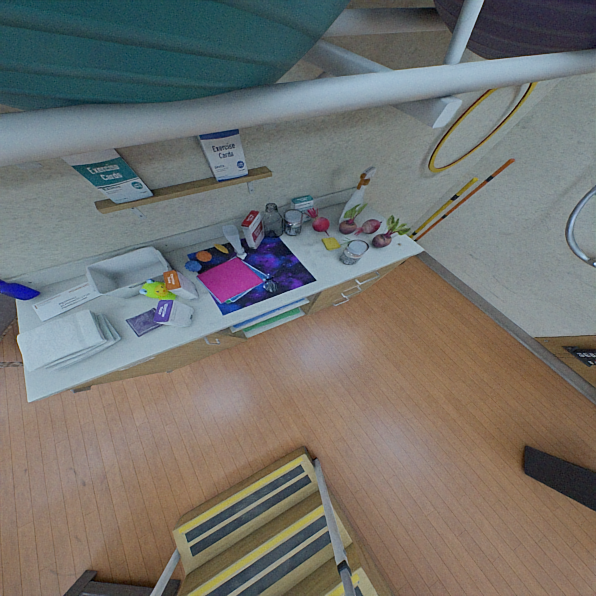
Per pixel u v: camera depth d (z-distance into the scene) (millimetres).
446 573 961
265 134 525
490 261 1391
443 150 913
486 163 1121
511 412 1300
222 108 135
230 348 1407
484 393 1346
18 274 609
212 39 92
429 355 1449
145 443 1138
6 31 73
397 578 946
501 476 1143
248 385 1302
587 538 1040
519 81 223
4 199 428
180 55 94
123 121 122
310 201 755
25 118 108
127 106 119
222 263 749
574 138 848
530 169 999
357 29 295
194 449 1136
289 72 427
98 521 987
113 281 681
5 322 1114
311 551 842
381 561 969
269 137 537
